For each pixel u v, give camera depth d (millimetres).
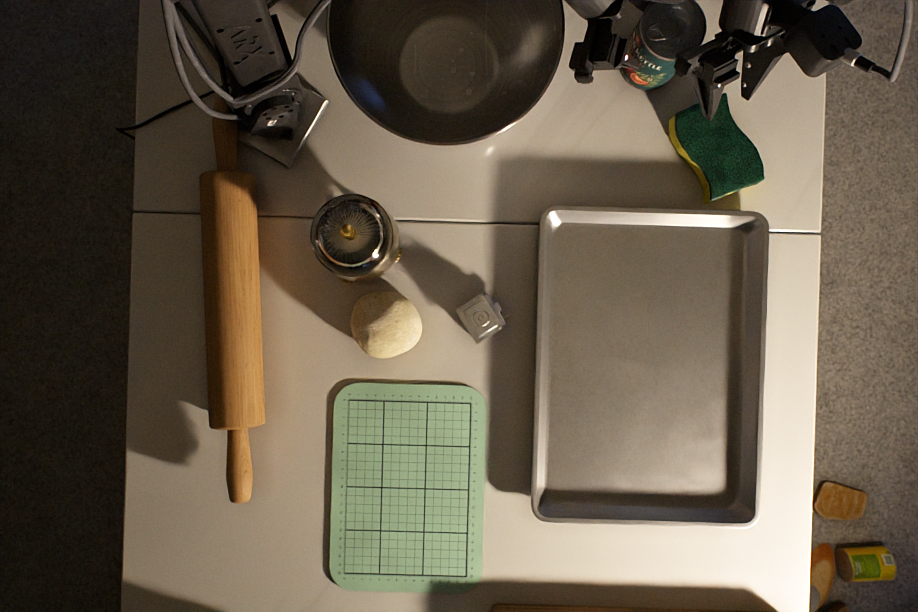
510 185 800
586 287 799
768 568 800
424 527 797
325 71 800
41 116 1650
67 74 1650
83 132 1650
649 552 800
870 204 1650
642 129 800
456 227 800
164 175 800
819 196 800
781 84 800
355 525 797
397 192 800
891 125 1650
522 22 763
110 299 1650
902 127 1650
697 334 799
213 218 741
